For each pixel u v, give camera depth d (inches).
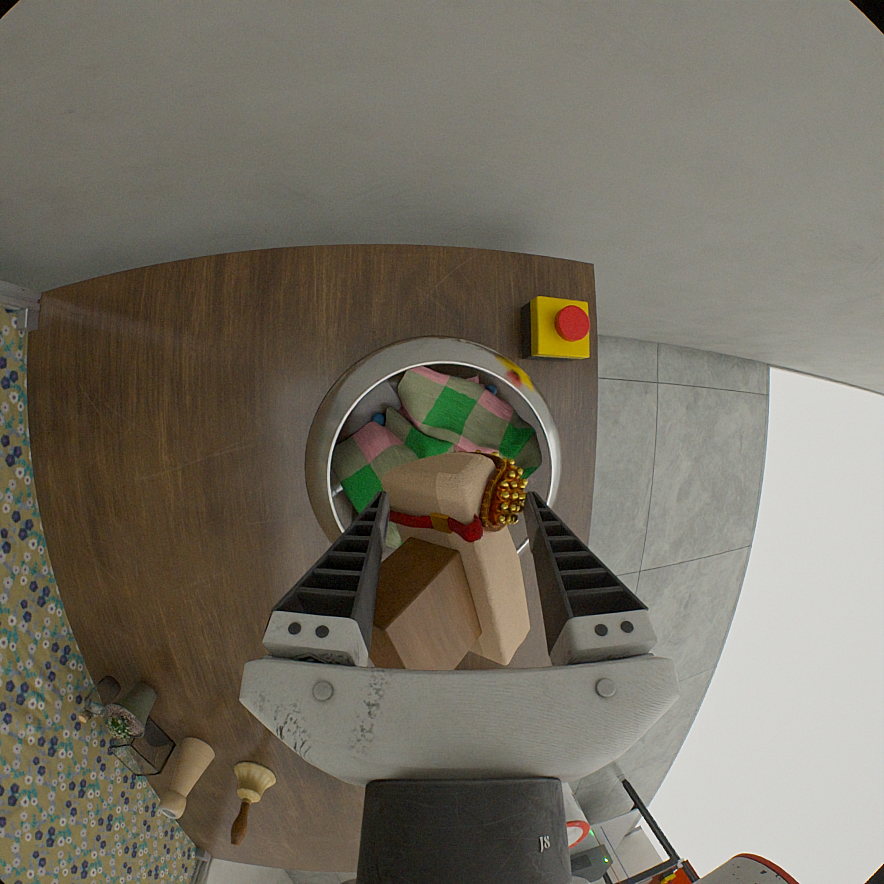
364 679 3.46
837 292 17.02
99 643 16.25
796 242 13.11
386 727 3.02
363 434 15.21
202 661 17.32
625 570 53.87
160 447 15.71
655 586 55.39
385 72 7.60
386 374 12.62
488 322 17.13
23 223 9.56
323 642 3.99
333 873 58.28
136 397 15.21
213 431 16.04
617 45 5.68
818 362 43.48
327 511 13.21
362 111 9.38
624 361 49.33
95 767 13.35
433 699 3.28
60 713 12.48
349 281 16.05
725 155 8.96
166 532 16.24
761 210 11.62
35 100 4.06
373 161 12.52
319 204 15.78
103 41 3.58
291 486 16.88
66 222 11.23
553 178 13.36
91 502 15.38
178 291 14.88
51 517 14.99
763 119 6.38
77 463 15.00
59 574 15.40
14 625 11.22
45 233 11.27
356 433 15.44
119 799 13.97
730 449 54.36
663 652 58.30
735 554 57.91
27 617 12.36
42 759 9.50
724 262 18.52
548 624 5.06
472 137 10.98
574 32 5.58
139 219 13.49
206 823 19.10
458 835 1.98
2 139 4.55
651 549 54.13
